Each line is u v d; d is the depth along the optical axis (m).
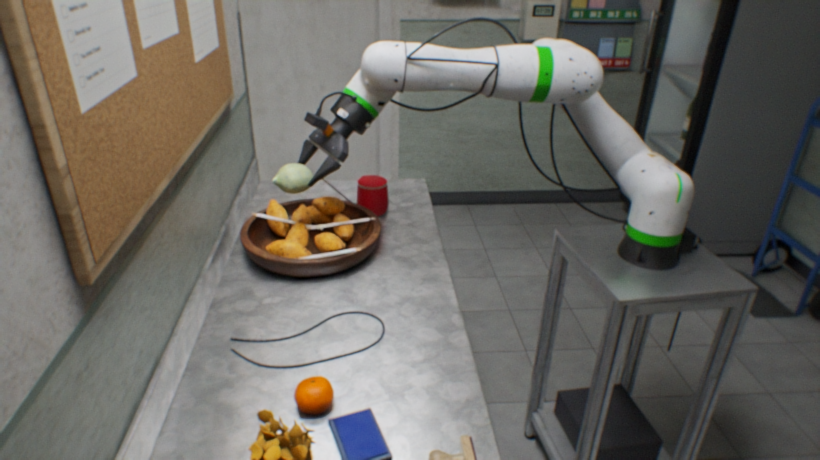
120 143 0.777
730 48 2.625
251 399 0.990
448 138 3.561
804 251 2.644
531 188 3.754
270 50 3.359
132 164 0.816
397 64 1.201
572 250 1.564
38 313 0.614
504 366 2.370
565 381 2.292
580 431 1.591
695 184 2.945
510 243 3.316
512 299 2.806
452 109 3.475
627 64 3.357
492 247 3.272
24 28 0.562
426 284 1.319
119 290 0.816
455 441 0.910
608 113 1.488
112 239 0.746
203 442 0.905
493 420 2.106
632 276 1.434
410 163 3.625
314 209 1.530
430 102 3.447
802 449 1.995
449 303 1.251
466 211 3.696
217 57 1.313
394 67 1.202
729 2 2.529
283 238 1.487
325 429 0.931
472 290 2.875
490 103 3.470
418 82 1.225
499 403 2.182
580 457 1.602
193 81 1.121
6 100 0.566
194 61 1.131
